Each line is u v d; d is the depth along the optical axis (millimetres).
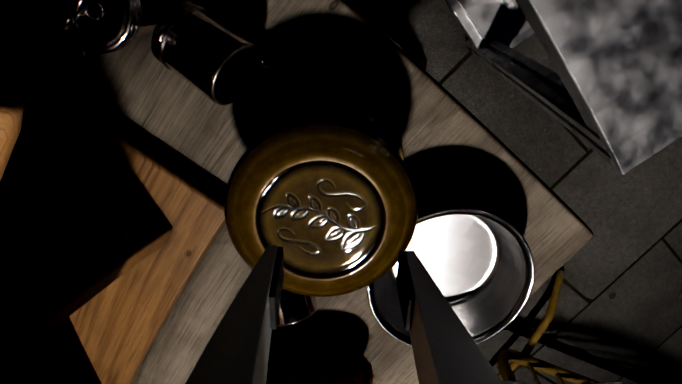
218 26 225
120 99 254
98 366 339
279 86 294
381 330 443
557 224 436
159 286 324
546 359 1662
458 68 1022
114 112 257
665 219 1464
